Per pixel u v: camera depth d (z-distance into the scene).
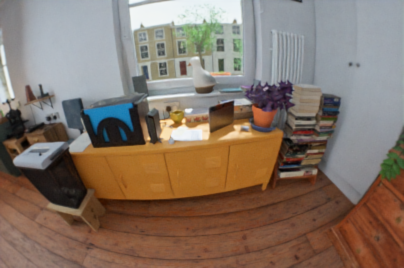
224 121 0.931
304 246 0.499
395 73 0.275
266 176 0.944
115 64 1.099
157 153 0.772
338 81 0.797
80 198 0.709
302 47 0.916
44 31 0.882
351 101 0.673
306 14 0.858
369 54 0.435
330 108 0.688
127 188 0.880
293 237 0.585
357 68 0.566
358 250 0.226
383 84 0.379
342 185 0.742
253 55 1.185
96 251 0.588
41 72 1.067
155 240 0.724
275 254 0.525
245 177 0.917
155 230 0.797
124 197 0.923
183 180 0.872
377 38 0.335
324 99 0.690
